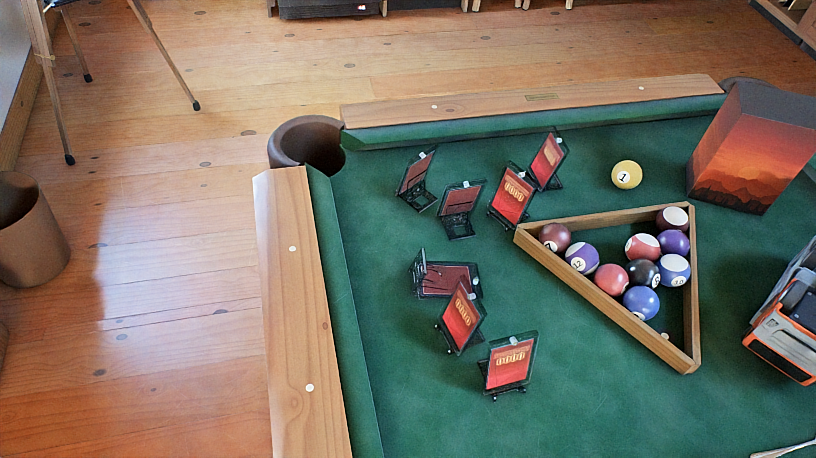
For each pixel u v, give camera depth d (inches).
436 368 33.25
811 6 111.64
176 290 70.47
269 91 97.42
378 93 99.04
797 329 31.16
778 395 33.55
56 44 102.24
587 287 36.40
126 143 86.85
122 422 59.60
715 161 40.87
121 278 71.09
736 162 40.42
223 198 80.86
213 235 76.43
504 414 31.70
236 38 107.20
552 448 30.64
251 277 72.45
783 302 32.22
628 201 43.25
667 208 40.27
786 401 33.33
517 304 36.52
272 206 38.13
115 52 101.83
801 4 118.40
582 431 31.36
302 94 97.48
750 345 34.22
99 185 80.93
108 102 92.80
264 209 38.25
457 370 33.25
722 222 42.46
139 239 75.20
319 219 37.84
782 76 110.95
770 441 31.69
